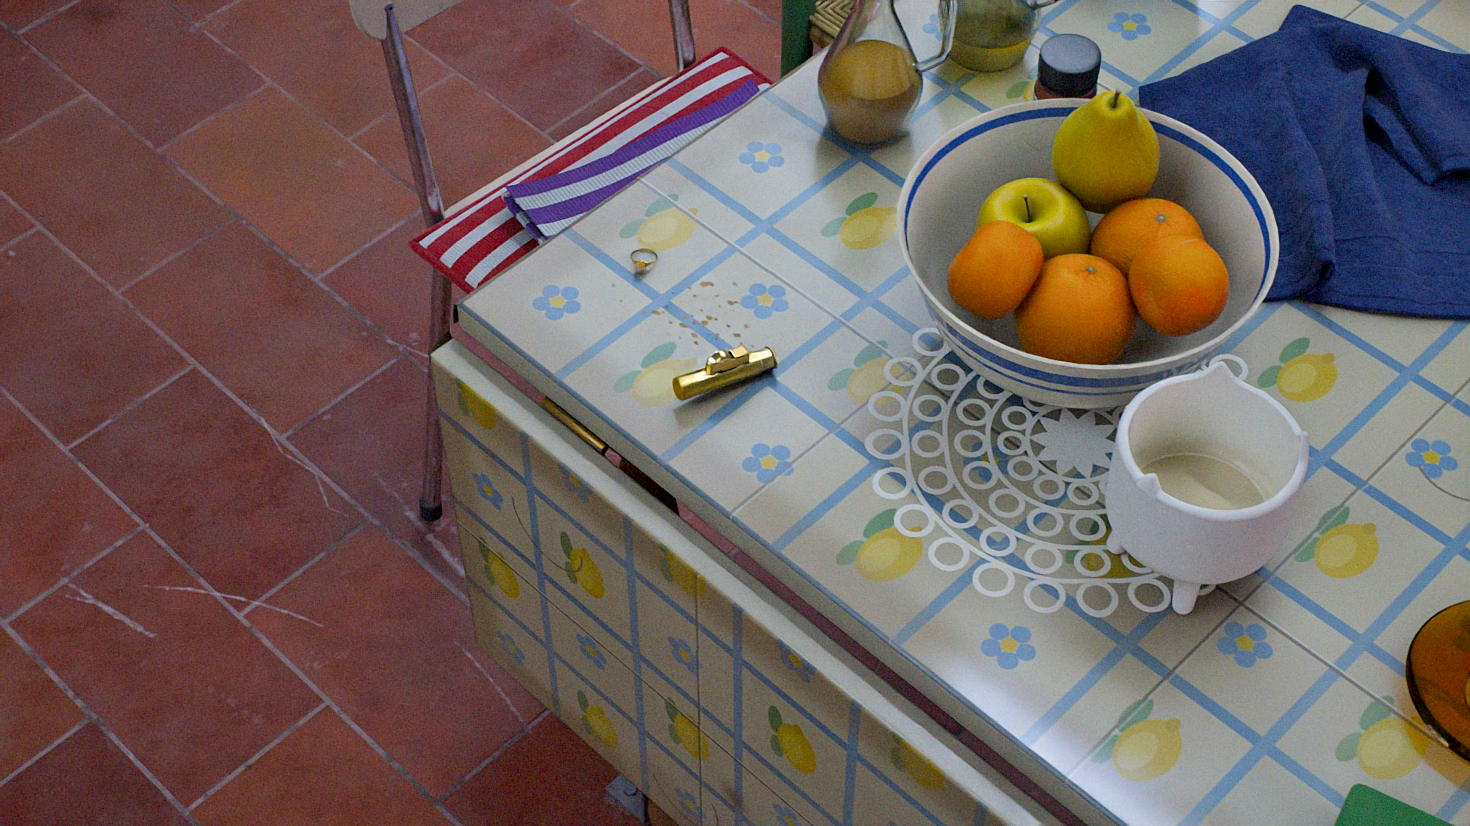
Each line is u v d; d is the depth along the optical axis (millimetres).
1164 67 1647
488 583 1675
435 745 2142
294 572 2278
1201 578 1283
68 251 2578
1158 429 1335
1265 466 1327
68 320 2506
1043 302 1358
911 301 1496
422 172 1908
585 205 1909
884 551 1361
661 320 1486
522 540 1573
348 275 2549
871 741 1339
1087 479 1395
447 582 2269
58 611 2247
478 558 1659
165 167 2667
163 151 2685
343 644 2219
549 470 1465
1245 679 1299
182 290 2536
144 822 2090
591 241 1534
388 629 2230
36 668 2203
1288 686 1295
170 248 2579
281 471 2363
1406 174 1566
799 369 1457
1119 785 1253
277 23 2838
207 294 2531
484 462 1541
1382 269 1495
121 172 2662
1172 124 1450
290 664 2205
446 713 2166
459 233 1919
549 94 2746
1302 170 1530
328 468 2365
